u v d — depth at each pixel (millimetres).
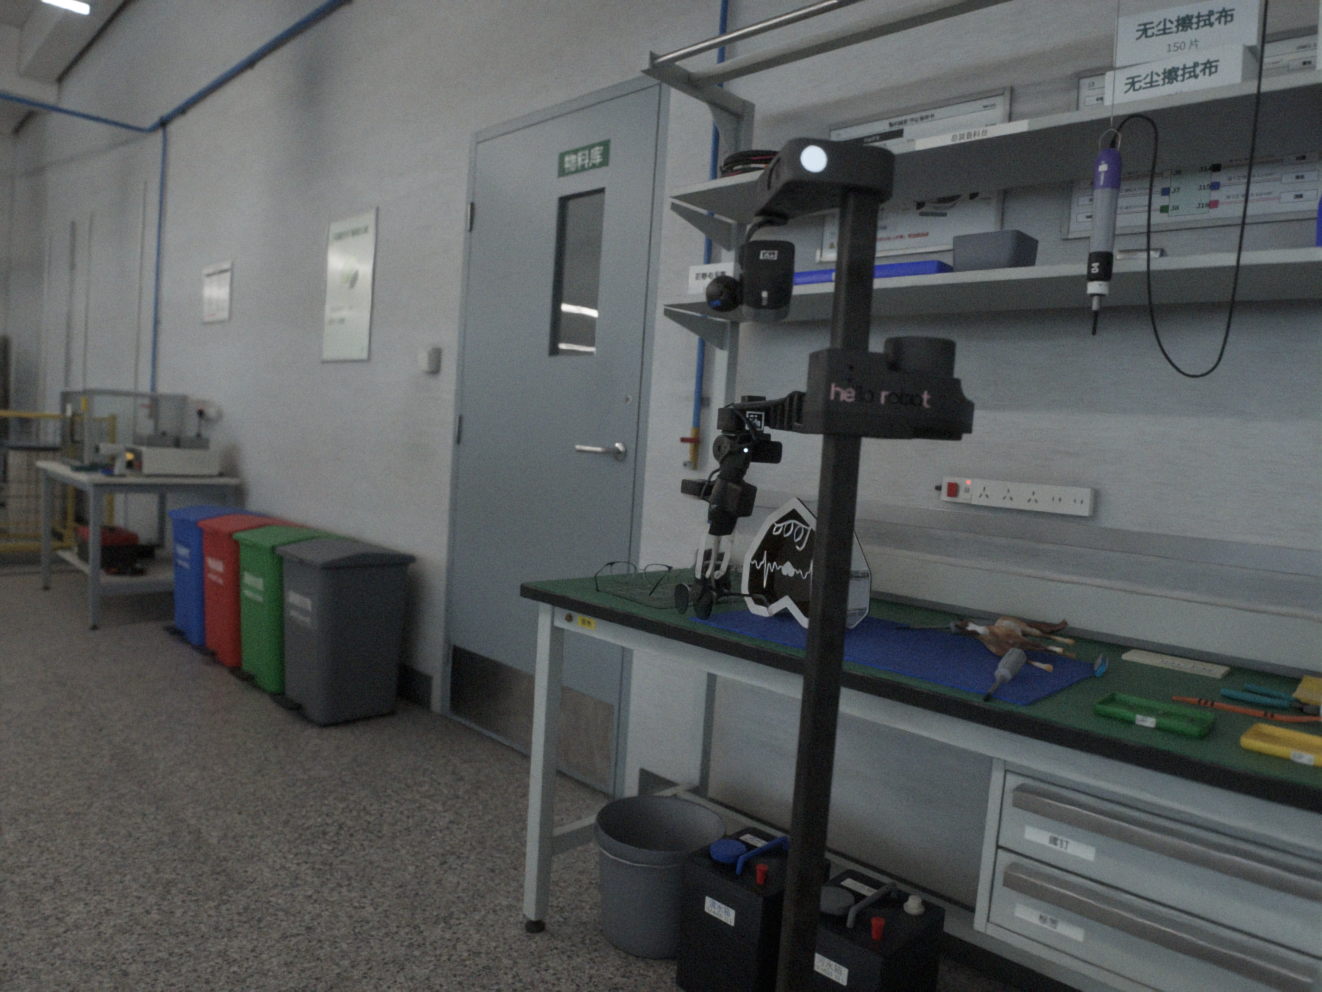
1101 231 1228
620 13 2520
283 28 4188
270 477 4241
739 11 2213
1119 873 1053
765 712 2164
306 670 2996
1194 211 1500
